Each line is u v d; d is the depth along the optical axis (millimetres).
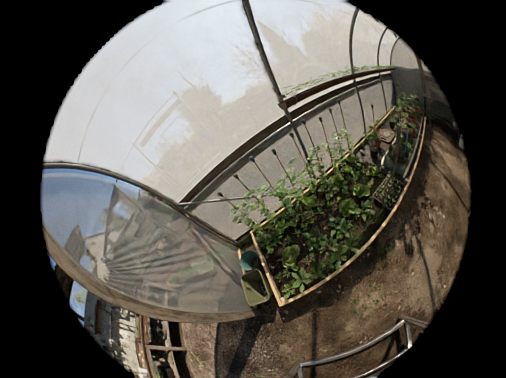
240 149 898
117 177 449
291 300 666
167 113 454
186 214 1044
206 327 907
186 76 343
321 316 576
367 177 911
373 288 465
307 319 618
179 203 921
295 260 857
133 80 166
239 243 1490
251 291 911
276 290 793
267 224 1285
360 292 521
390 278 403
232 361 455
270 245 1122
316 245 850
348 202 865
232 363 430
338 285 681
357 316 395
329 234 882
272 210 1414
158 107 389
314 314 622
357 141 1240
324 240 881
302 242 989
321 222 998
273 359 404
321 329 486
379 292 404
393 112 927
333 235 856
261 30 223
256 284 1046
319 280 700
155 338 614
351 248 623
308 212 1139
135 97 247
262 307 888
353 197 921
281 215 1290
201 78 399
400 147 551
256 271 979
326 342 366
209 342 714
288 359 361
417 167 540
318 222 1015
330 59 467
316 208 1112
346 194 985
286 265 910
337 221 858
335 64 513
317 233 904
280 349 478
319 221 1014
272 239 1157
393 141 760
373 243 687
